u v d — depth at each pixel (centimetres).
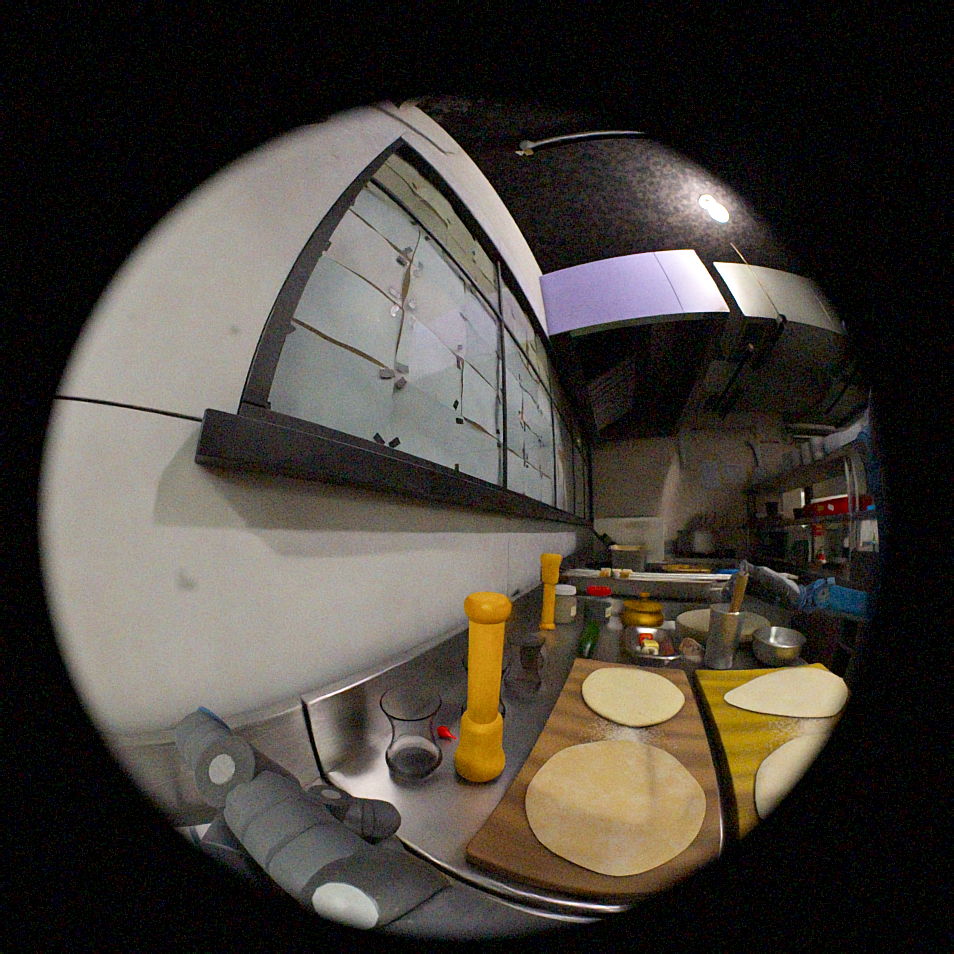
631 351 152.1
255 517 18.8
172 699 10.4
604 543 149.7
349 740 21.5
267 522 19.8
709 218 47.1
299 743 16.9
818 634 59.3
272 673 18.7
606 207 72.6
